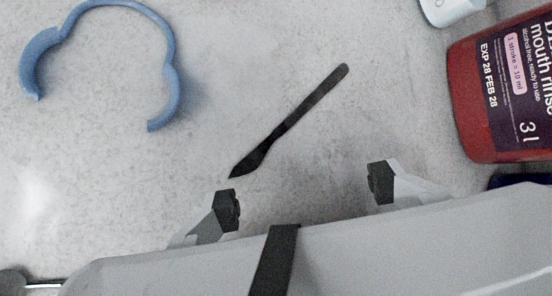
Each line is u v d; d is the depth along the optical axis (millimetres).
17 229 151
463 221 92
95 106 177
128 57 188
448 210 98
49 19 168
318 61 252
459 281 75
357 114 265
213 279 92
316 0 257
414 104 298
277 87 233
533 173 303
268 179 223
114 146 180
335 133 253
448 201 103
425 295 74
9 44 156
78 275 101
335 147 252
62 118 168
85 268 104
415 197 128
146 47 194
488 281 73
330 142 250
